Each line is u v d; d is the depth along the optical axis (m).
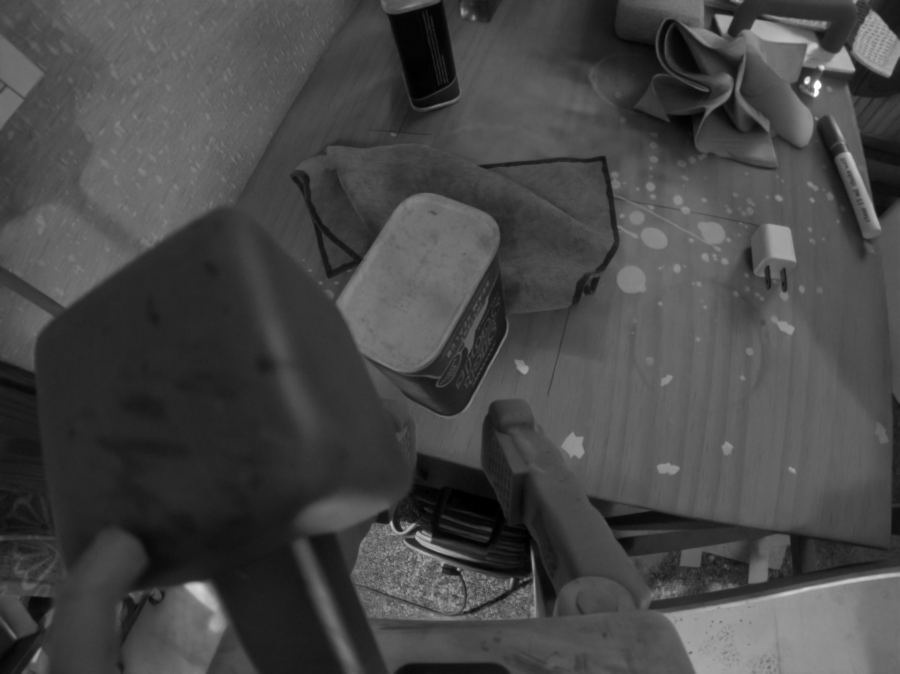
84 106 0.240
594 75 0.397
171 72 0.300
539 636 0.074
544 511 0.131
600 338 0.308
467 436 0.298
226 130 0.377
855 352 0.275
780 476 0.257
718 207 0.331
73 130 0.238
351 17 0.486
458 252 0.190
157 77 0.289
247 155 0.413
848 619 0.193
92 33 0.229
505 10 0.451
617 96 0.384
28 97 0.205
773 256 0.281
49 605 1.004
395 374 0.201
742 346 0.291
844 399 0.265
